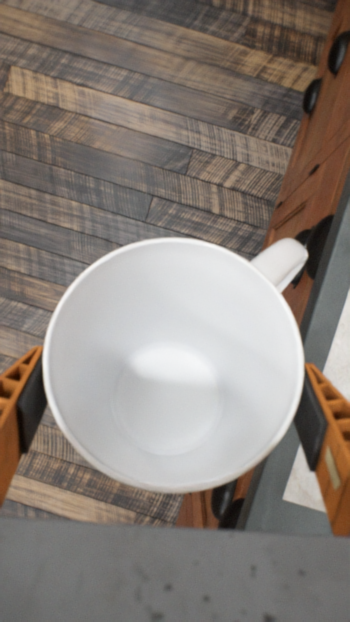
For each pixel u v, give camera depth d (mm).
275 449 523
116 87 1429
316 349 520
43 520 92
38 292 1446
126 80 1428
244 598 80
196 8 1418
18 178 1441
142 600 79
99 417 208
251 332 198
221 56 1420
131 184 1433
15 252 1446
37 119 1436
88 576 82
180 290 205
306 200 901
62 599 78
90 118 1433
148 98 1427
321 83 1203
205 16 1418
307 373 164
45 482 1458
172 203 1432
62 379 173
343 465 126
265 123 1420
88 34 1427
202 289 201
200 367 253
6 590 79
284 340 174
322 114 998
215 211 1429
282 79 1417
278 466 523
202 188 1429
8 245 1446
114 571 83
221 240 1430
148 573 83
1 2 1432
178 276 196
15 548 86
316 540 91
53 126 1436
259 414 187
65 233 1441
